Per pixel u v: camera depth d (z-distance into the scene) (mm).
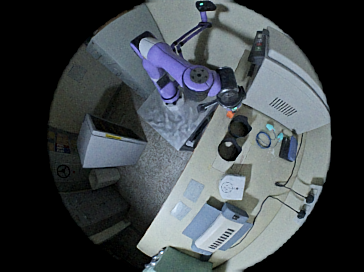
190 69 114
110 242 1223
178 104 521
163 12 371
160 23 521
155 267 168
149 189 1262
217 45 625
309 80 100
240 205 359
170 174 1234
